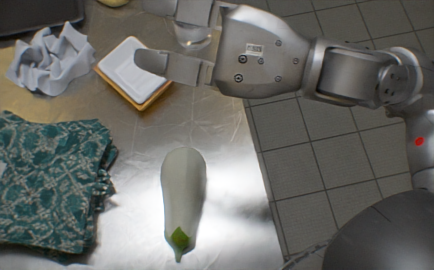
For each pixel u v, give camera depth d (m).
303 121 1.736
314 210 1.598
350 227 0.289
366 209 0.297
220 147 0.755
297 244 1.551
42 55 0.807
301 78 0.400
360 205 1.603
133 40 0.784
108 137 0.709
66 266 0.681
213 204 0.716
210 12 0.407
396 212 0.284
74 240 0.639
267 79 0.400
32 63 0.819
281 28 0.391
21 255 0.688
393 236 0.271
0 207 0.649
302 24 1.917
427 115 0.523
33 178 0.673
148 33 0.849
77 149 0.696
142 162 0.746
